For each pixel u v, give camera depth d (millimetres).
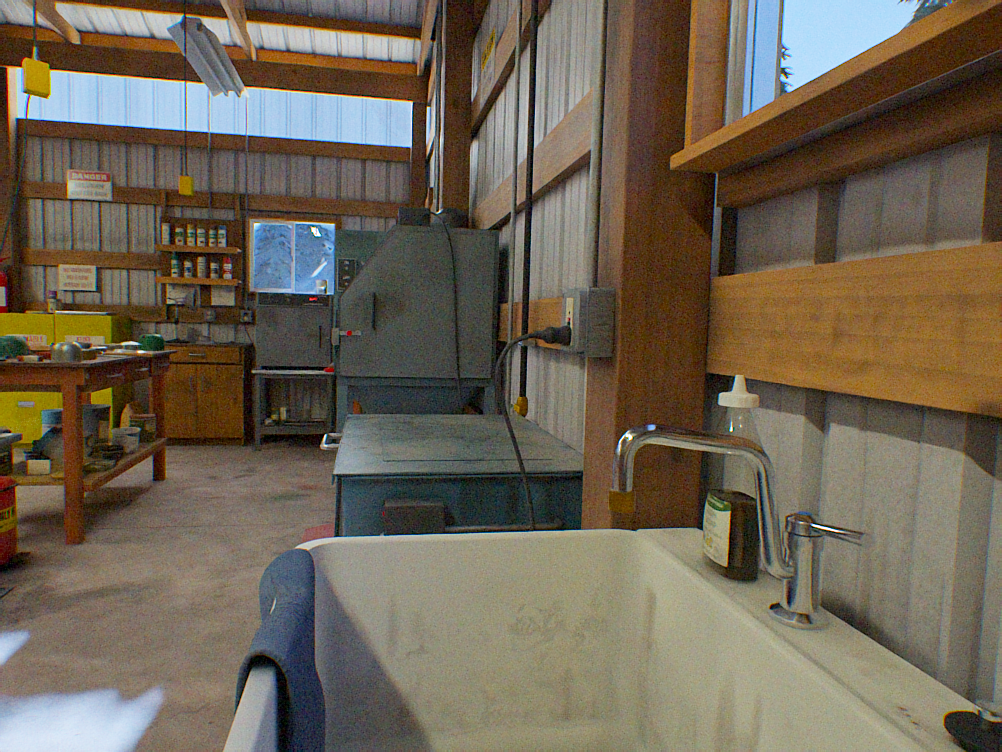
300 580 703
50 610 2575
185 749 1773
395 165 6409
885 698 525
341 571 861
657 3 940
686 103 916
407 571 876
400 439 1455
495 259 2568
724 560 760
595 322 980
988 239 591
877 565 709
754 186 879
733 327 925
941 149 641
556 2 2000
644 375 980
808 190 829
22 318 5487
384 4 5627
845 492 758
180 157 6064
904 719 497
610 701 943
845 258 763
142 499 4153
